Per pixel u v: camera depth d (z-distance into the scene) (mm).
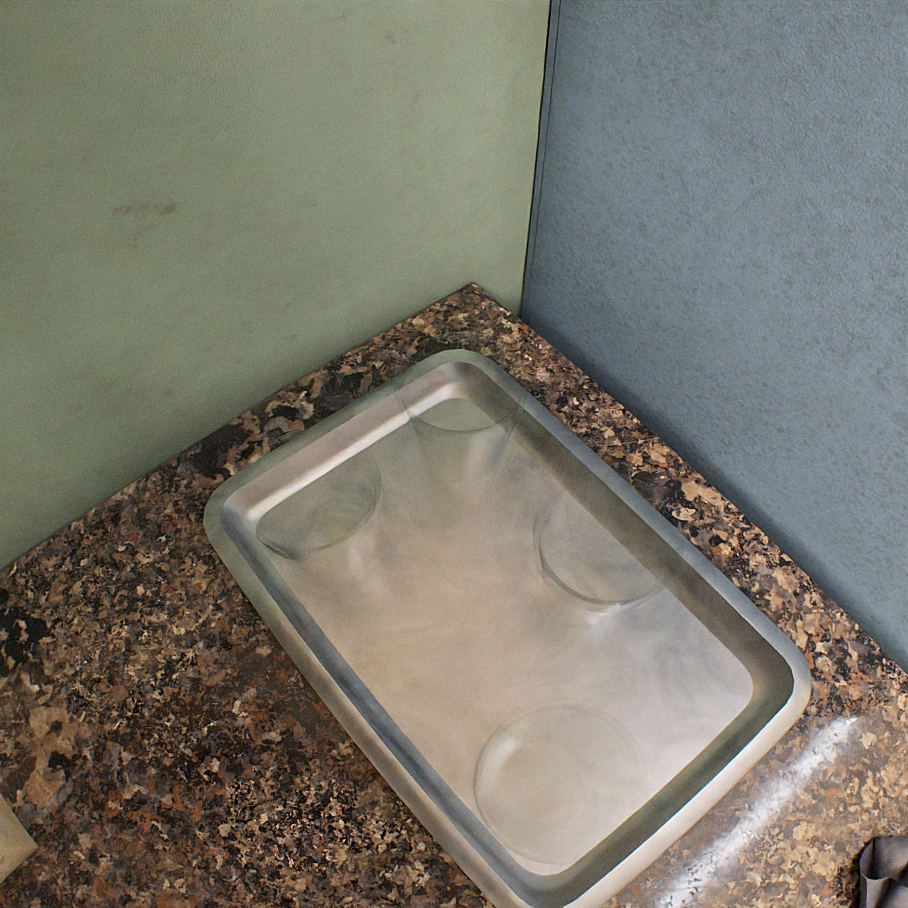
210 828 280
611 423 399
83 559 352
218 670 322
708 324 368
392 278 403
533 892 262
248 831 280
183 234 279
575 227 410
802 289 296
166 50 205
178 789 289
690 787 281
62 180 218
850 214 247
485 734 306
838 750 295
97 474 355
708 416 420
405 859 276
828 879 261
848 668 318
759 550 355
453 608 340
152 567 351
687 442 456
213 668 322
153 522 365
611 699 314
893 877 249
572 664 324
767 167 267
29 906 250
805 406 341
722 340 366
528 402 380
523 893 257
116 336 296
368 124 298
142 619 335
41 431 303
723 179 292
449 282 445
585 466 359
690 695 314
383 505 370
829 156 237
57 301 258
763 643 310
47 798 281
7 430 286
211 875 268
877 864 256
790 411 353
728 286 336
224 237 296
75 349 283
